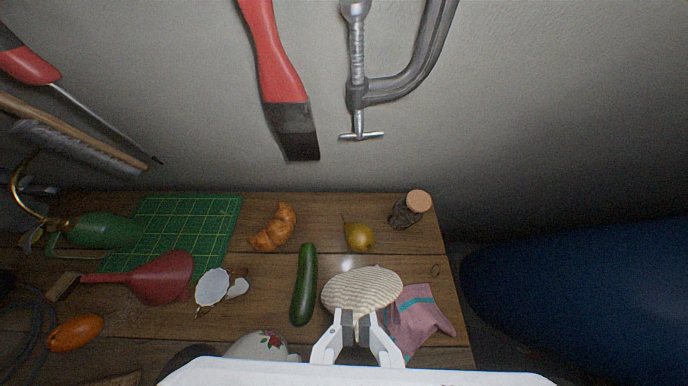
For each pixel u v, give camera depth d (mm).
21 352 276
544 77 178
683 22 132
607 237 434
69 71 176
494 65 169
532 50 156
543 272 521
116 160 249
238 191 463
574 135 254
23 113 171
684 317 292
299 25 144
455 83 187
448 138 267
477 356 900
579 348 445
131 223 355
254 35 114
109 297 319
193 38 152
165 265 307
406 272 337
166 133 263
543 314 510
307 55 165
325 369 77
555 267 493
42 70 125
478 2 129
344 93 201
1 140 275
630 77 174
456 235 996
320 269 341
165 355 278
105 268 341
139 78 185
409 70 134
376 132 199
